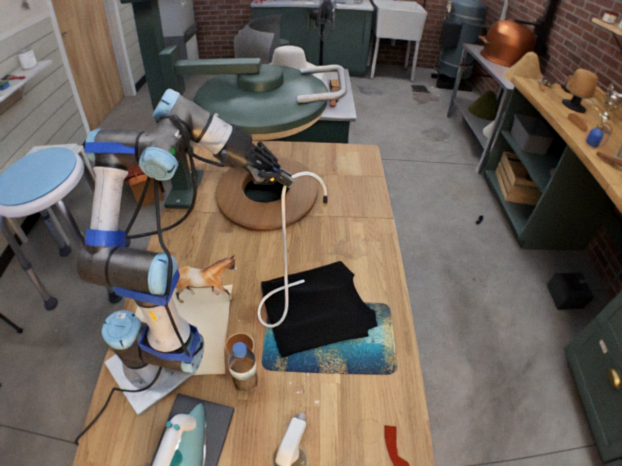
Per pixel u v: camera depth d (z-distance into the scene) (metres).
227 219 1.290
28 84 2.130
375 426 0.808
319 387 0.877
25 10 1.961
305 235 1.247
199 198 1.367
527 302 2.018
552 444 1.420
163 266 0.575
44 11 2.148
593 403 1.397
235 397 0.849
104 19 3.142
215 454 0.738
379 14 3.657
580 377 1.515
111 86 3.500
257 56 1.708
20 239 2.192
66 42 2.618
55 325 1.795
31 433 1.363
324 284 1.092
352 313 1.022
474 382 1.675
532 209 2.464
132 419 0.786
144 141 0.573
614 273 2.011
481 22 3.566
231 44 4.463
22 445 1.317
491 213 2.577
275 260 1.165
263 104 1.003
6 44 1.853
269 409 0.832
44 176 1.509
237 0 4.059
